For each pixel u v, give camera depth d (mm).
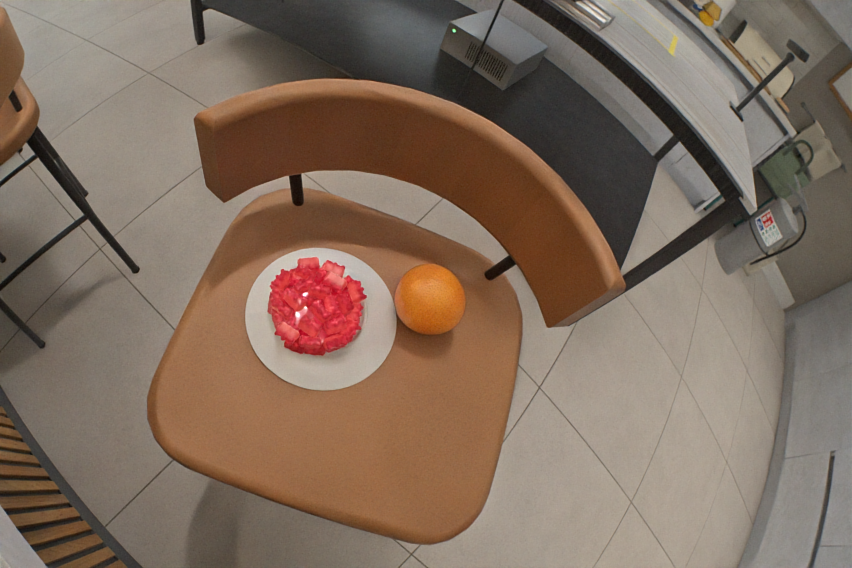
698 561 969
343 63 1145
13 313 909
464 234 1251
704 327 1252
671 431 1116
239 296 462
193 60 1426
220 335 450
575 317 368
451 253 490
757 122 750
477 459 428
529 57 1067
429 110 330
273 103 320
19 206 1216
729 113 497
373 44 1190
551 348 1169
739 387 1190
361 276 464
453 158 373
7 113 538
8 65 438
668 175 1499
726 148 421
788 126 592
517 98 1172
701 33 731
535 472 1068
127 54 1443
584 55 1385
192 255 1185
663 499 1046
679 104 427
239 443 423
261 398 435
